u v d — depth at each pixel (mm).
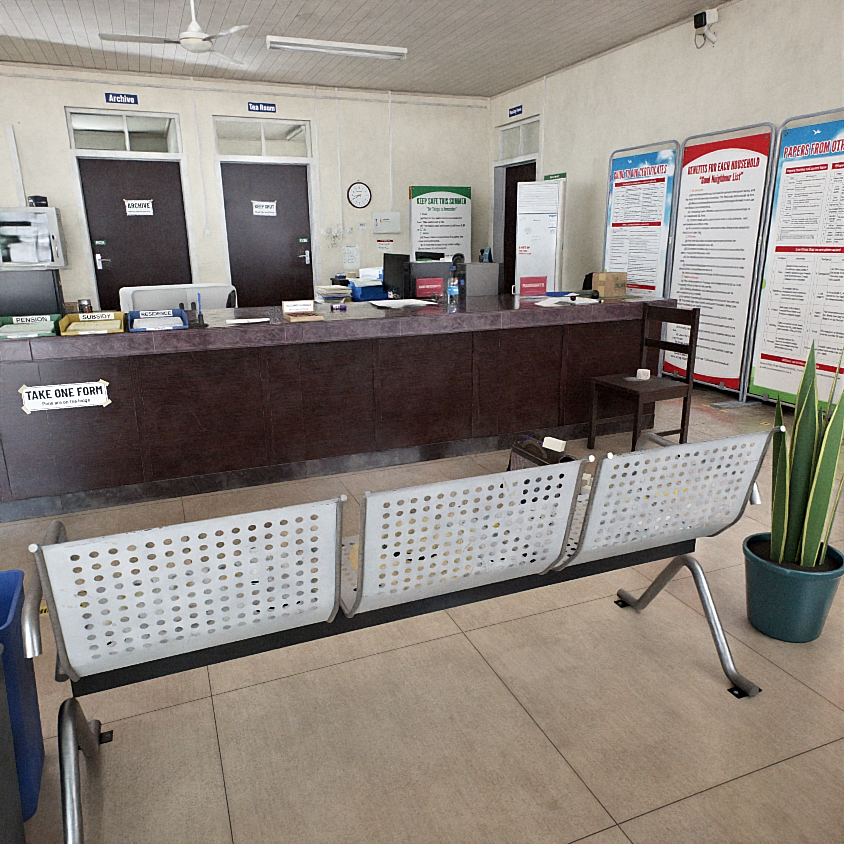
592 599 2413
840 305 4250
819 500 2047
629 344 4231
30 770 1533
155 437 3293
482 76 7203
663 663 2057
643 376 3868
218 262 7595
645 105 5853
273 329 3259
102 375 3135
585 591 2467
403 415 3765
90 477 3228
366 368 3613
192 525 1199
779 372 4710
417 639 2189
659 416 4750
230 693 1948
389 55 6019
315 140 7661
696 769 1659
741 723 1810
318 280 8059
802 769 1660
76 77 6691
